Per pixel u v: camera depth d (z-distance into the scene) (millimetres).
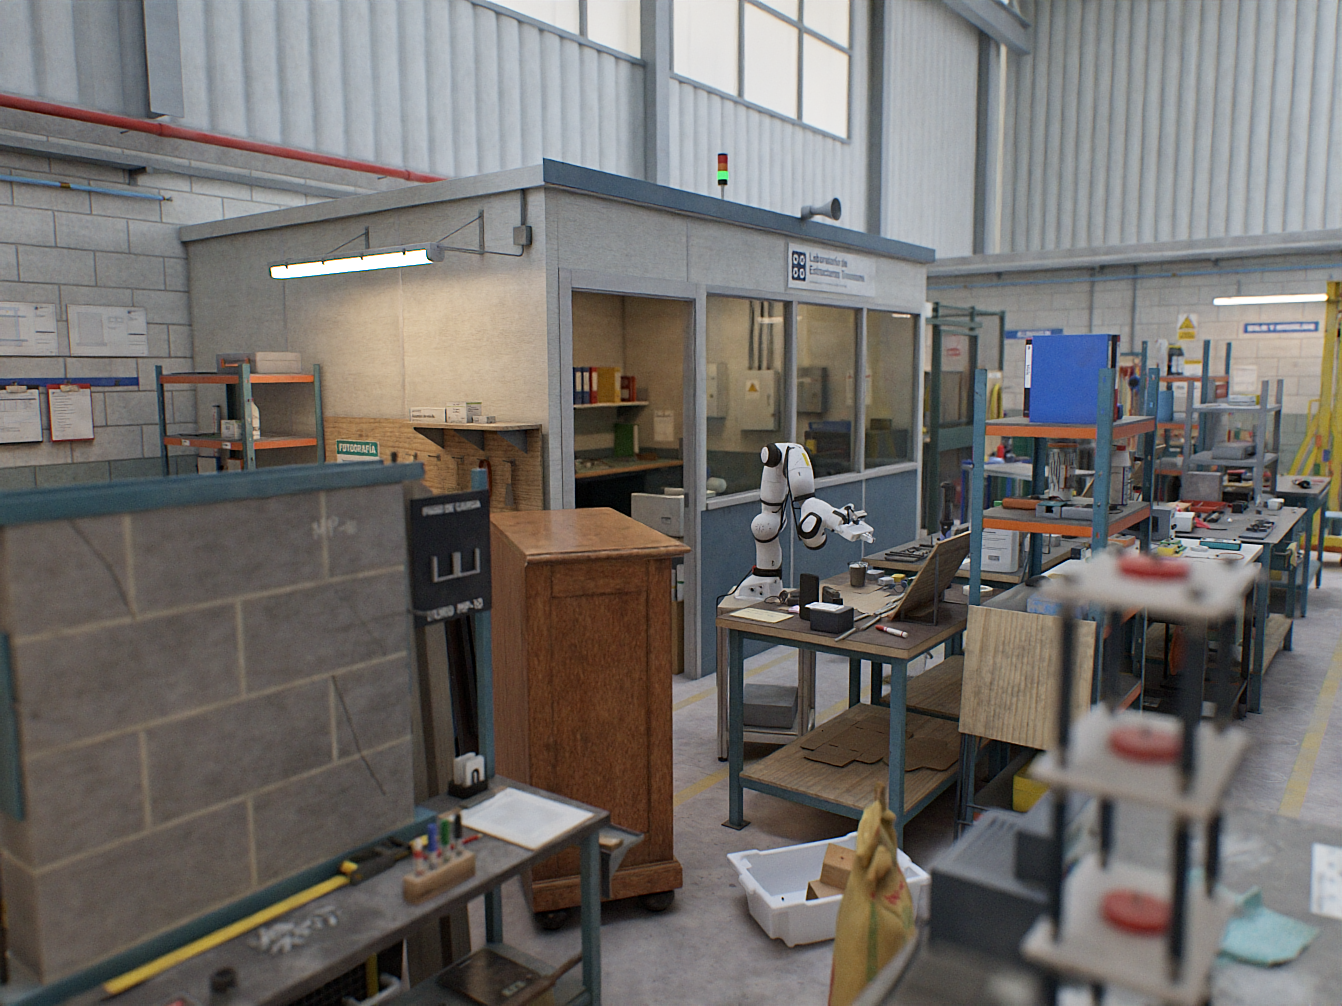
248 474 2130
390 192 4982
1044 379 3390
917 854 3592
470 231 4731
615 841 2564
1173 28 15656
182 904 1932
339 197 7001
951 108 15653
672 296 5226
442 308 4899
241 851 2023
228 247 5952
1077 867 1624
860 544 7172
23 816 1707
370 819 2272
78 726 1759
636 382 9462
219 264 6027
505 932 3109
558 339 4566
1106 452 3244
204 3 6306
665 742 3150
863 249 6821
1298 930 1707
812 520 4090
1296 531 5830
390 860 2228
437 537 2511
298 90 6818
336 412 5486
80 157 5562
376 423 5225
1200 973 1061
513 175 4478
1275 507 6005
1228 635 1176
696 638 5606
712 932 3102
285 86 6756
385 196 5007
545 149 8738
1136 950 1104
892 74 13946
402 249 4334
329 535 2137
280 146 6676
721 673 4411
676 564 5878
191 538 1898
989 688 3472
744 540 5937
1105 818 1280
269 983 1815
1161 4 15721
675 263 5224
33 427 5577
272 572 2037
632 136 9676
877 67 13400
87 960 1797
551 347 4534
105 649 1786
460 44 7895
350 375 5381
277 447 5327
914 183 14790
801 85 11996
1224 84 15325
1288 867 1925
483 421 4546
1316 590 7788
